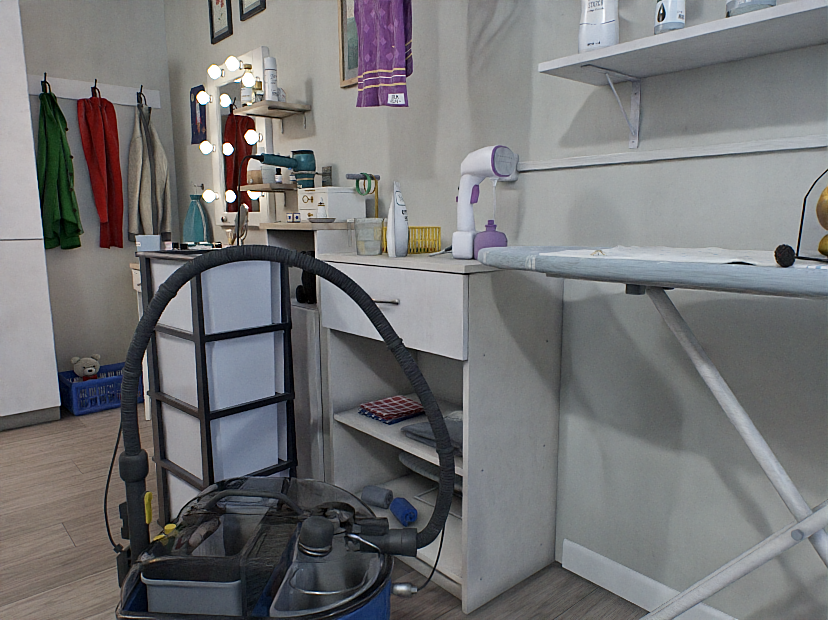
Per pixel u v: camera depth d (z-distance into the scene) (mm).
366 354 1944
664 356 1418
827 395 1173
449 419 1727
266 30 2654
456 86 1828
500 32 1680
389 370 2015
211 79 3052
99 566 1721
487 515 1508
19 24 2655
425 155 1966
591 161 1495
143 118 3392
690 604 1046
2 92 2643
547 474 1658
